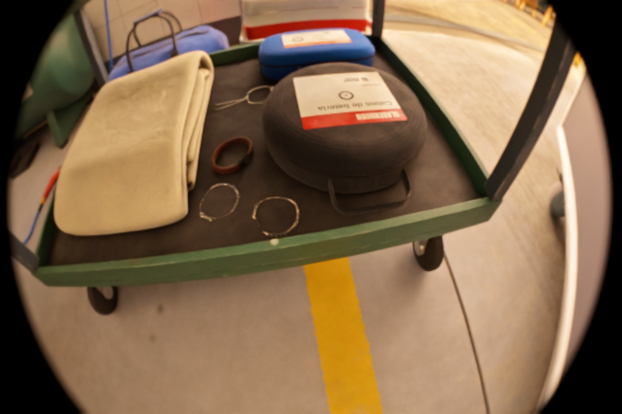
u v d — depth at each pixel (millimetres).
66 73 647
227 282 521
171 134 346
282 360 434
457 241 550
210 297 503
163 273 309
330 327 467
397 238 336
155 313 478
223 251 300
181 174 369
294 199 380
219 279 525
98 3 737
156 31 988
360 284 512
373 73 431
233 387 402
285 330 466
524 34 1706
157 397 374
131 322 461
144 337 445
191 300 498
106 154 336
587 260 244
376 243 335
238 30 1111
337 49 508
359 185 350
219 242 346
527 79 1050
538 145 735
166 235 353
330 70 438
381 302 488
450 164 410
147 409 355
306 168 346
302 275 527
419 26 1322
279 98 395
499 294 467
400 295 493
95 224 324
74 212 314
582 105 360
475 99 872
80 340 416
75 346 404
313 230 352
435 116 467
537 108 203
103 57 972
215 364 426
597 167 273
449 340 430
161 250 339
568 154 419
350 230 310
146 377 396
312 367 425
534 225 554
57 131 787
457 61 1060
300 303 495
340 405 382
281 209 372
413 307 477
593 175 285
